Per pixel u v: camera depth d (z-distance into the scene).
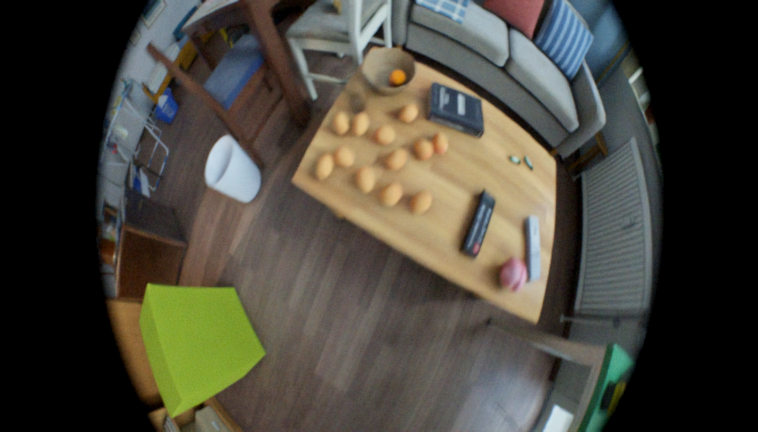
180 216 0.916
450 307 0.811
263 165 0.962
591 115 0.504
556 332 0.724
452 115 0.511
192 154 1.041
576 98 0.636
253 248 0.875
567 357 0.498
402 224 0.477
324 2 0.685
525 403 0.630
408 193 0.495
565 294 0.777
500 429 0.605
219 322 0.571
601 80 0.572
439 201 0.490
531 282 0.431
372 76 0.573
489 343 0.757
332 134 0.537
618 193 0.431
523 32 0.702
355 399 0.709
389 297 0.828
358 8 0.495
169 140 1.123
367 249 0.878
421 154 0.487
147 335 0.202
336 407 0.694
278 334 0.777
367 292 0.834
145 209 0.533
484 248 0.460
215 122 1.098
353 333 0.790
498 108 1.080
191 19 0.448
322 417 0.675
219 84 0.583
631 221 0.294
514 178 0.506
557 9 0.436
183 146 1.074
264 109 1.086
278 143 1.016
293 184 0.954
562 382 0.522
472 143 0.531
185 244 0.839
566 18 0.420
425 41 0.933
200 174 0.991
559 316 0.748
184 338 0.332
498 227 0.472
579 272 0.751
